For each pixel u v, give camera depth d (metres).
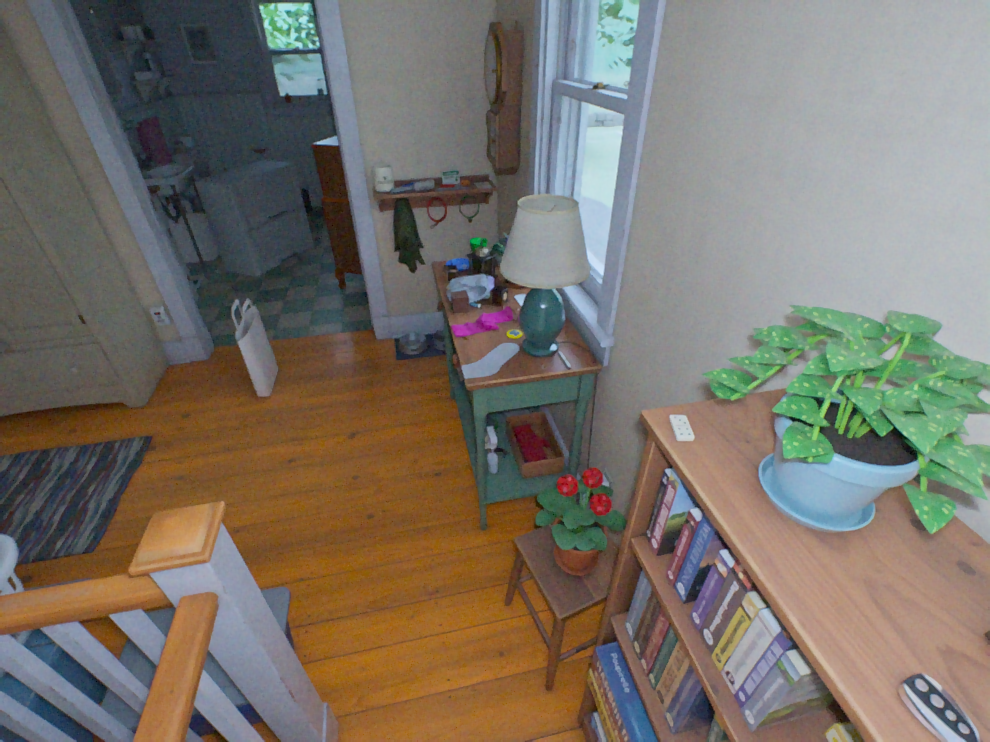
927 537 0.538
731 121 0.876
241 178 3.757
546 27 1.719
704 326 1.038
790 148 0.756
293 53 4.798
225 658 0.939
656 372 1.270
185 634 0.753
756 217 0.847
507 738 1.401
